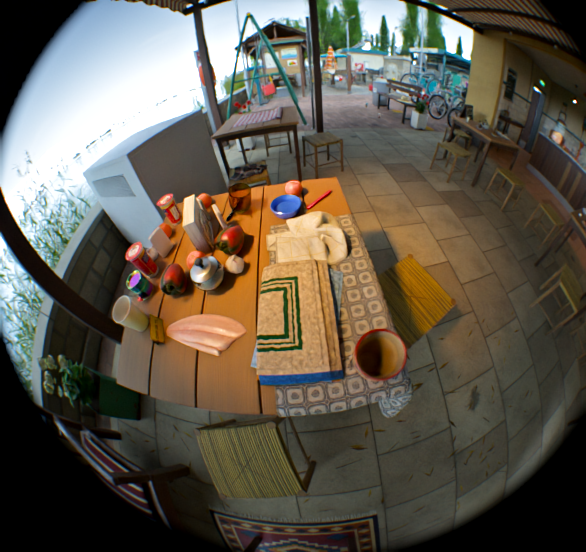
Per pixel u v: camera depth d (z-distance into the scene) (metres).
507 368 0.616
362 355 0.340
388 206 1.631
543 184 2.024
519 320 0.790
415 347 0.862
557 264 0.961
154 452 0.376
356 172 2.034
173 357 0.340
